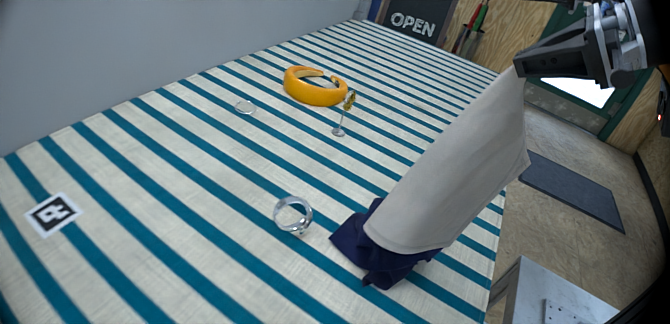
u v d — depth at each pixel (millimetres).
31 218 393
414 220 366
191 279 387
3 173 434
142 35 596
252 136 629
